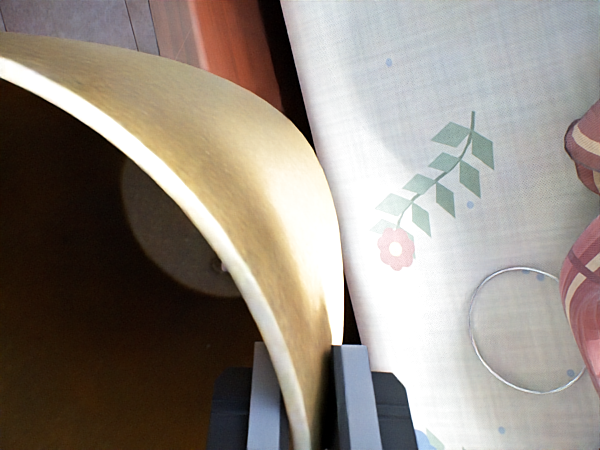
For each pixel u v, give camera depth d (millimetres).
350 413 159
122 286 320
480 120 525
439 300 565
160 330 315
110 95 157
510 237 526
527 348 536
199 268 328
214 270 327
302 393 155
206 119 182
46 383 285
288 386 153
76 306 305
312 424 160
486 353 553
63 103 148
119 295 317
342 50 572
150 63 199
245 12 633
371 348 617
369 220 586
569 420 530
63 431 276
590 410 521
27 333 290
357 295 617
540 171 508
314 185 227
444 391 577
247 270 149
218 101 202
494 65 513
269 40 648
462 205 543
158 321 317
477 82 521
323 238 208
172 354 307
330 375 182
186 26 601
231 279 326
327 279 198
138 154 147
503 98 513
